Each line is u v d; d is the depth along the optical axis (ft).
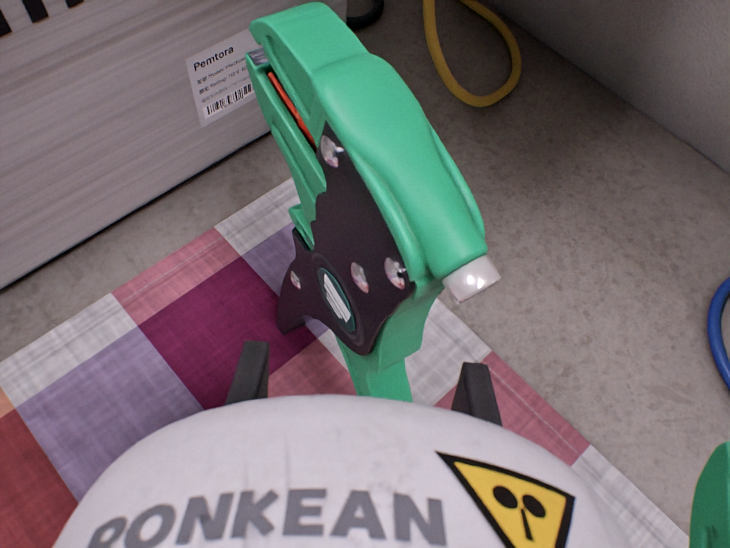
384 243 0.366
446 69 0.998
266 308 0.911
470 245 0.334
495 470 0.207
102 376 0.839
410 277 0.354
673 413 0.884
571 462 0.832
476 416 0.298
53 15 0.634
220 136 0.959
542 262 0.998
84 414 0.811
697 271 1.014
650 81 1.146
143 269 0.933
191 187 1.017
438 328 0.917
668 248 1.033
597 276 0.993
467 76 1.206
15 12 0.605
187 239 0.966
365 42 1.232
